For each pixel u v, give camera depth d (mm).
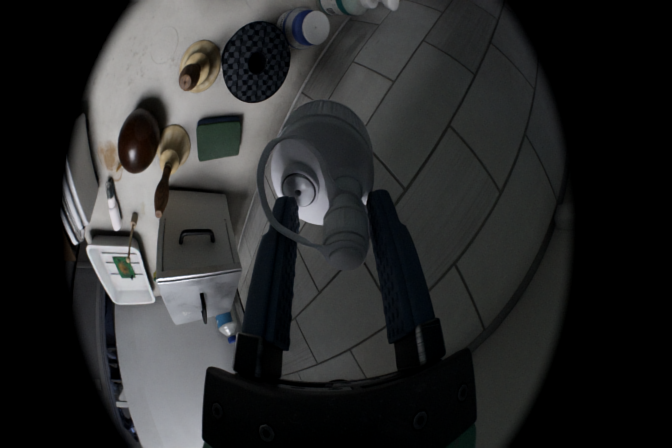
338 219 61
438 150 136
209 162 267
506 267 73
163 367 216
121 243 131
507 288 68
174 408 158
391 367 170
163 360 231
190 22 69
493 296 84
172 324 335
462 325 110
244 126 274
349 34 202
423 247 154
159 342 253
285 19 135
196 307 232
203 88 162
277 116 307
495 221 88
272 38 117
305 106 73
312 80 269
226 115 232
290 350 324
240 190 375
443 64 107
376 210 65
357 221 60
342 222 60
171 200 210
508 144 62
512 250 67
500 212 82
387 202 65
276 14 146
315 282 267
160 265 143
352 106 212
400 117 165
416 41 125
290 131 67
